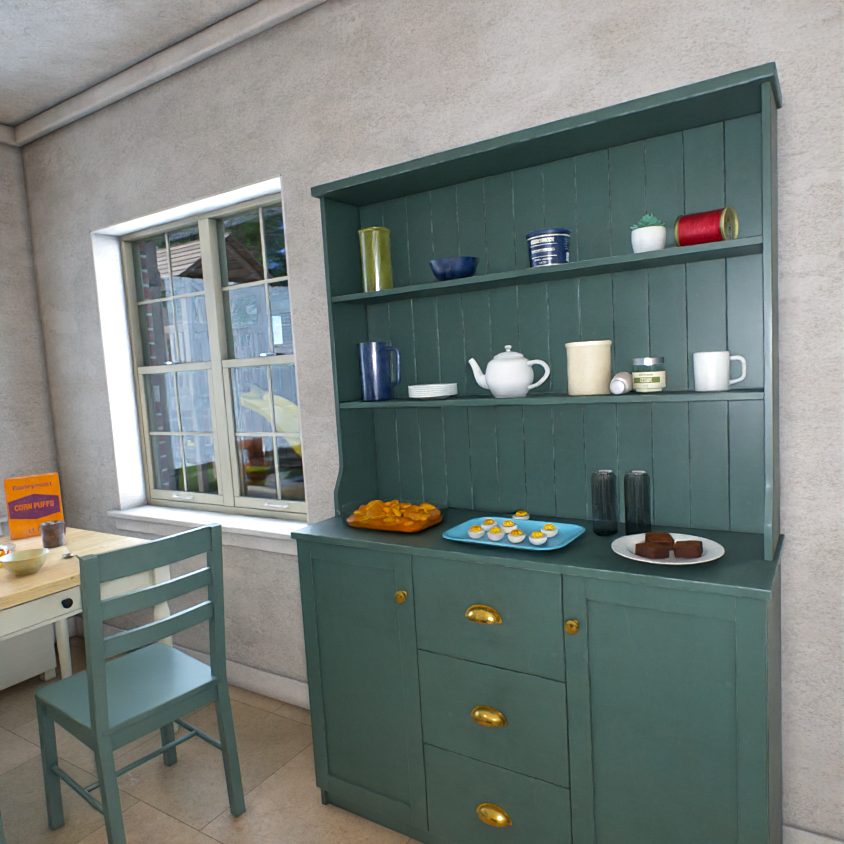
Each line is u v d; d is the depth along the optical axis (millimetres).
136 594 1764
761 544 1546
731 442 1647
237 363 2876
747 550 1507
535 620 1550
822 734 1639
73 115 2999
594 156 1750
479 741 1679
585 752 1518
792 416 1594
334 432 2410
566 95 1803
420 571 1719
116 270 3213
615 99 1734
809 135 1509
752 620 1287
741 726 1321
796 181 1534
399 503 2022
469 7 1929
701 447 1687
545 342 1887
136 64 2708
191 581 1895
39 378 3437
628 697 1454
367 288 2029
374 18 2112
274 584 2685
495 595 1602
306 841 1900
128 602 1750
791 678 1663
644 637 1418
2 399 3284
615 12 1709
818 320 1542
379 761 1889
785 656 1665
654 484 1763
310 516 2527
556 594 1512
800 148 1522
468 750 1701
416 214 2074
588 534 1724
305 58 2284
